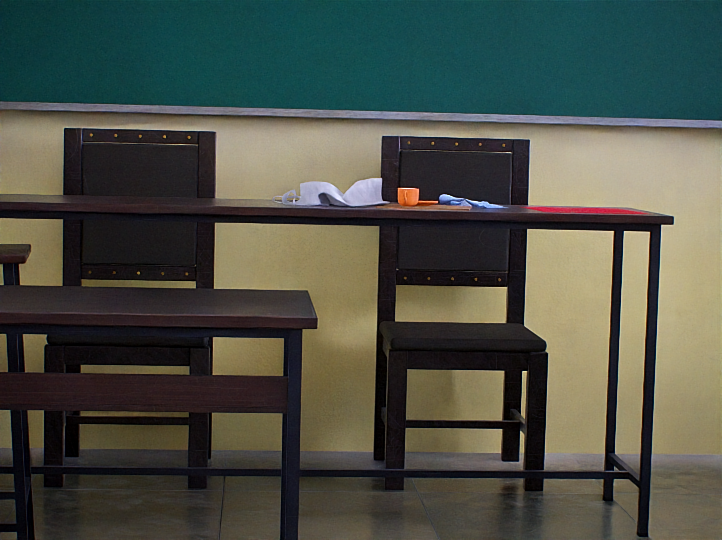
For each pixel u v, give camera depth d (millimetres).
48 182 5146
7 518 4267
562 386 5339
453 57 5189
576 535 4241
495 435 5337
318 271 5240
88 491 4614
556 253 5294
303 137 5195
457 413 5320
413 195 4197
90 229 5017
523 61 5208
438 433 5321
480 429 5331
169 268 5057
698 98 5264
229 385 2927
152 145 5009
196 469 4288
